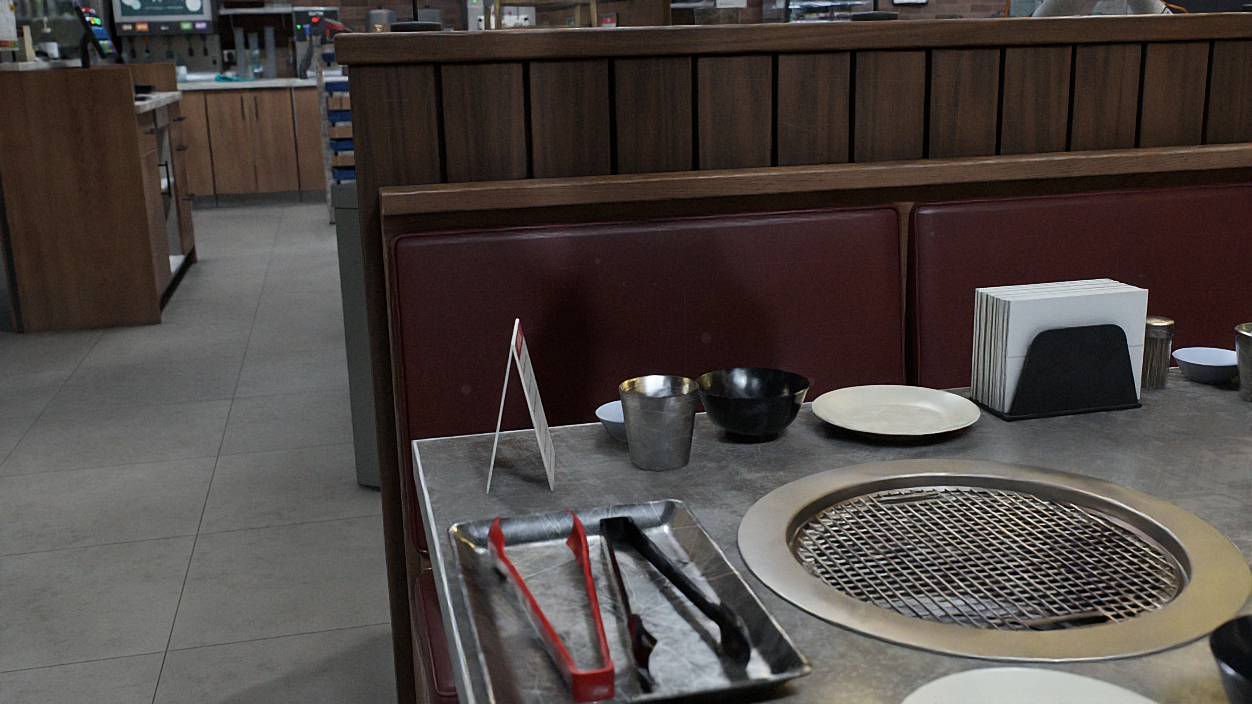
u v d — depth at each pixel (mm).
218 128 8807
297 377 4315
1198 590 868
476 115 1663
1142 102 1895
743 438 1214
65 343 4910
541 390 1670
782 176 1687
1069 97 1876
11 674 2300
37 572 2749
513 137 1681
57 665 2329
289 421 3810
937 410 1279
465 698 764
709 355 1720
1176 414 1270
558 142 1697
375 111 1631
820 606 859
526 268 1646
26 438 3710
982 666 778
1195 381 1385
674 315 1700
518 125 1679
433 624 1492
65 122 4958
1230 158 1846
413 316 1623
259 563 2766
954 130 1831
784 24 1722
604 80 1692
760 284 1722
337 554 2804
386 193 1569
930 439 1212
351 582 2656
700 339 1713
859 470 1123
